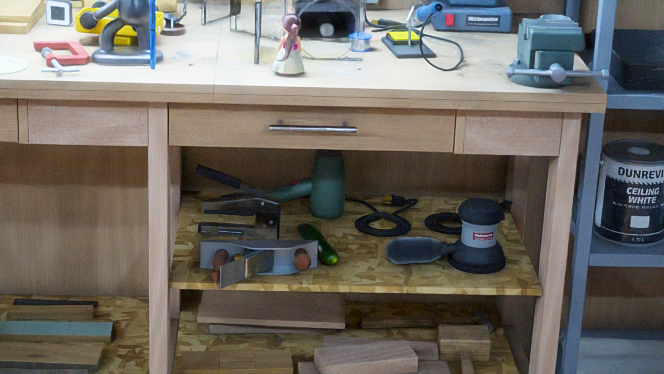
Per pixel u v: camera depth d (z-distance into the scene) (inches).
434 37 122.47
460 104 109.29
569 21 109.23
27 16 119.25
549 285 118.26
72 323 133.30
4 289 140.36
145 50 112.35
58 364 125.99
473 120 113.06
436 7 112.05
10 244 138.76
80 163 136.22
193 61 113.36
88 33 119.99
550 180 117.48
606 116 136.75
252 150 136.47
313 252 121.31
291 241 120.68
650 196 125.60
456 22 124.67
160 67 111.45
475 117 112.98
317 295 137.77
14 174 136.32
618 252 125.81
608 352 138.44
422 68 114.05
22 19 119.33
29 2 123.56
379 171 137.73
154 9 109.03
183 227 128.79
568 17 120.00
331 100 108.76
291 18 109.19
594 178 122.91
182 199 135.12
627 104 120.74
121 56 111.38
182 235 127.08
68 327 132.51
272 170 137.25
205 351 127.41
